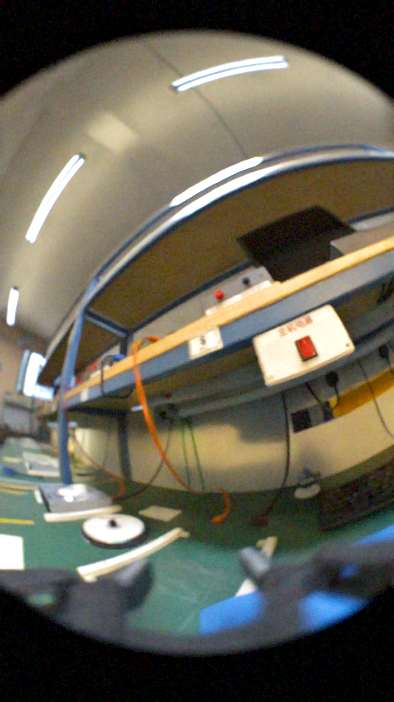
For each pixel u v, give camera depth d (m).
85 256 2.019
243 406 0.438
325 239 0.312
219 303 0.234
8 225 0.939
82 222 1.545
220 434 0.441
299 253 0.350
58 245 1.684
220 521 0.199
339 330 0.125
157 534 0.161
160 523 0.205
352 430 0.246
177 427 0.527
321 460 0.263
